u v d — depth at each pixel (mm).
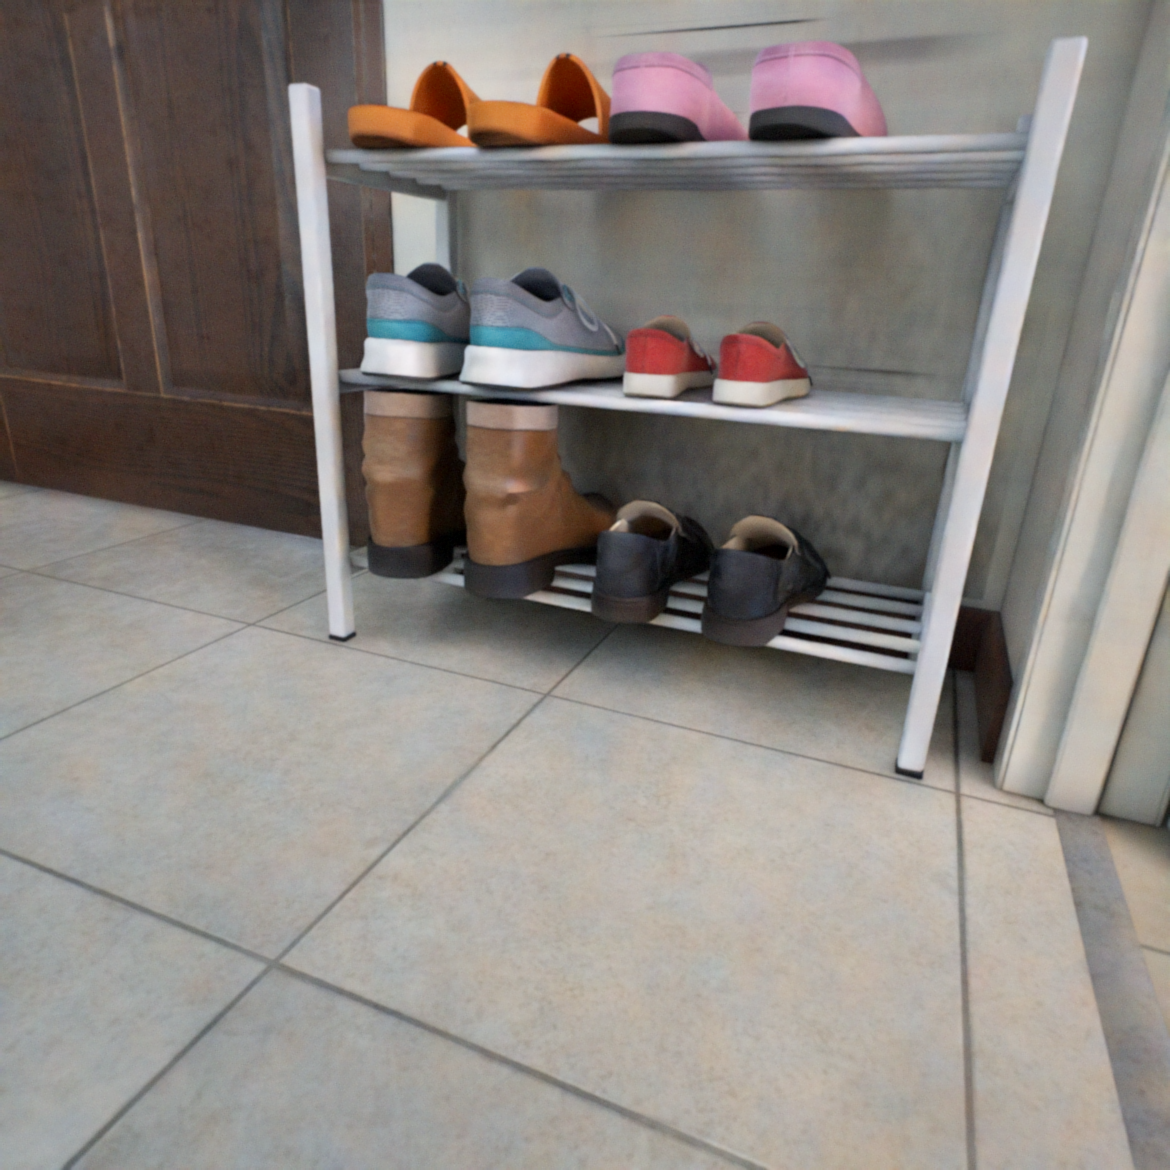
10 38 1239
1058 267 816
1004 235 792
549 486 842
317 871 587
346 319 1157
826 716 838
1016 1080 455
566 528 900
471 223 1039
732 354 710
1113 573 628
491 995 492
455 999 488
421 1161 399
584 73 788
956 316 863
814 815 676
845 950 538
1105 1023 493
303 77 1070
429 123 760
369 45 1016
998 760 737
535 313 766
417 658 926
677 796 693
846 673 937
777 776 729
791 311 924
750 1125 423
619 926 549
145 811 645
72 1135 405
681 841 636
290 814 648
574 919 553
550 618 1055
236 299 1226
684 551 891
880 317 891
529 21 939
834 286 899
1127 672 645
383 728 778
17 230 1354
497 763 729
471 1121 418
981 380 619
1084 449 620
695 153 671
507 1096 432
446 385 826
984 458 634
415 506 853
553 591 1144
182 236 1229
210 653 916
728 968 519
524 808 668
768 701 863
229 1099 425
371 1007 480
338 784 689
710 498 1028
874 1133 422
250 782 687
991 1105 440
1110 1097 449
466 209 1036
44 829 620
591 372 865
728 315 951
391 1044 458
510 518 803
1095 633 646
